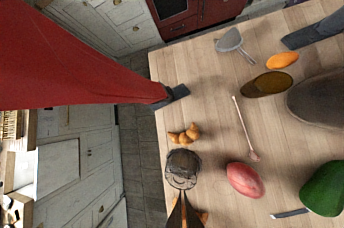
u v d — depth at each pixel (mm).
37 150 687
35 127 706
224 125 289
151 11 921
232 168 235
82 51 50
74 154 885
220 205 276
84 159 988
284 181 238
